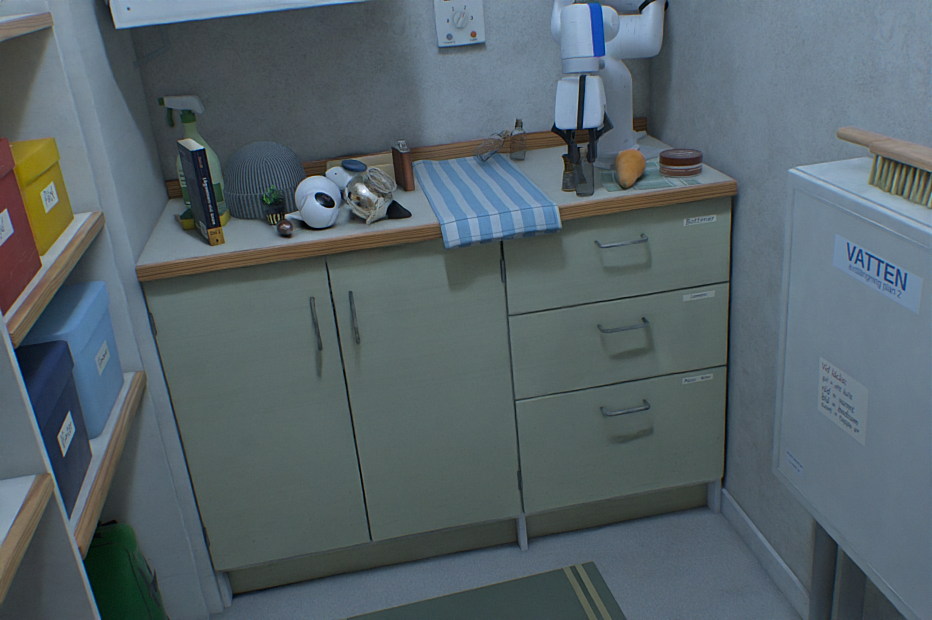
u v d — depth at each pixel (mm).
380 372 1924
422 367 1936
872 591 1621
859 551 1380
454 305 1894
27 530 1089
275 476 1977
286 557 2062
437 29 2149
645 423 2090
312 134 2220
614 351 2003
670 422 2101
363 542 2083
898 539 1270
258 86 2155
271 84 2158
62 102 1595
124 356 1794
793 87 1624
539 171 2104
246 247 1775
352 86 2192
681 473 2163
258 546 2038
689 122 2106
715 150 1989
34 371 1333
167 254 1783
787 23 1611
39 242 1431
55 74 1575
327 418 1944
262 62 2136
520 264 1884
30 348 1418
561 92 1814
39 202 1458
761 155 1783
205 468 1940
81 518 1337
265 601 2112
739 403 2070
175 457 1919
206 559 2029
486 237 1799
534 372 1988
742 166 1872
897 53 1322
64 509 1239
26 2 1525
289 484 1990
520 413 2022
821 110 1545
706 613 1937
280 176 1944
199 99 2019
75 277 1717
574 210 1834
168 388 1875
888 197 1234
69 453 1372
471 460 2048
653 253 1927
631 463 2127
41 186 1481
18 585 1257
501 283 1893
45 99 1588
